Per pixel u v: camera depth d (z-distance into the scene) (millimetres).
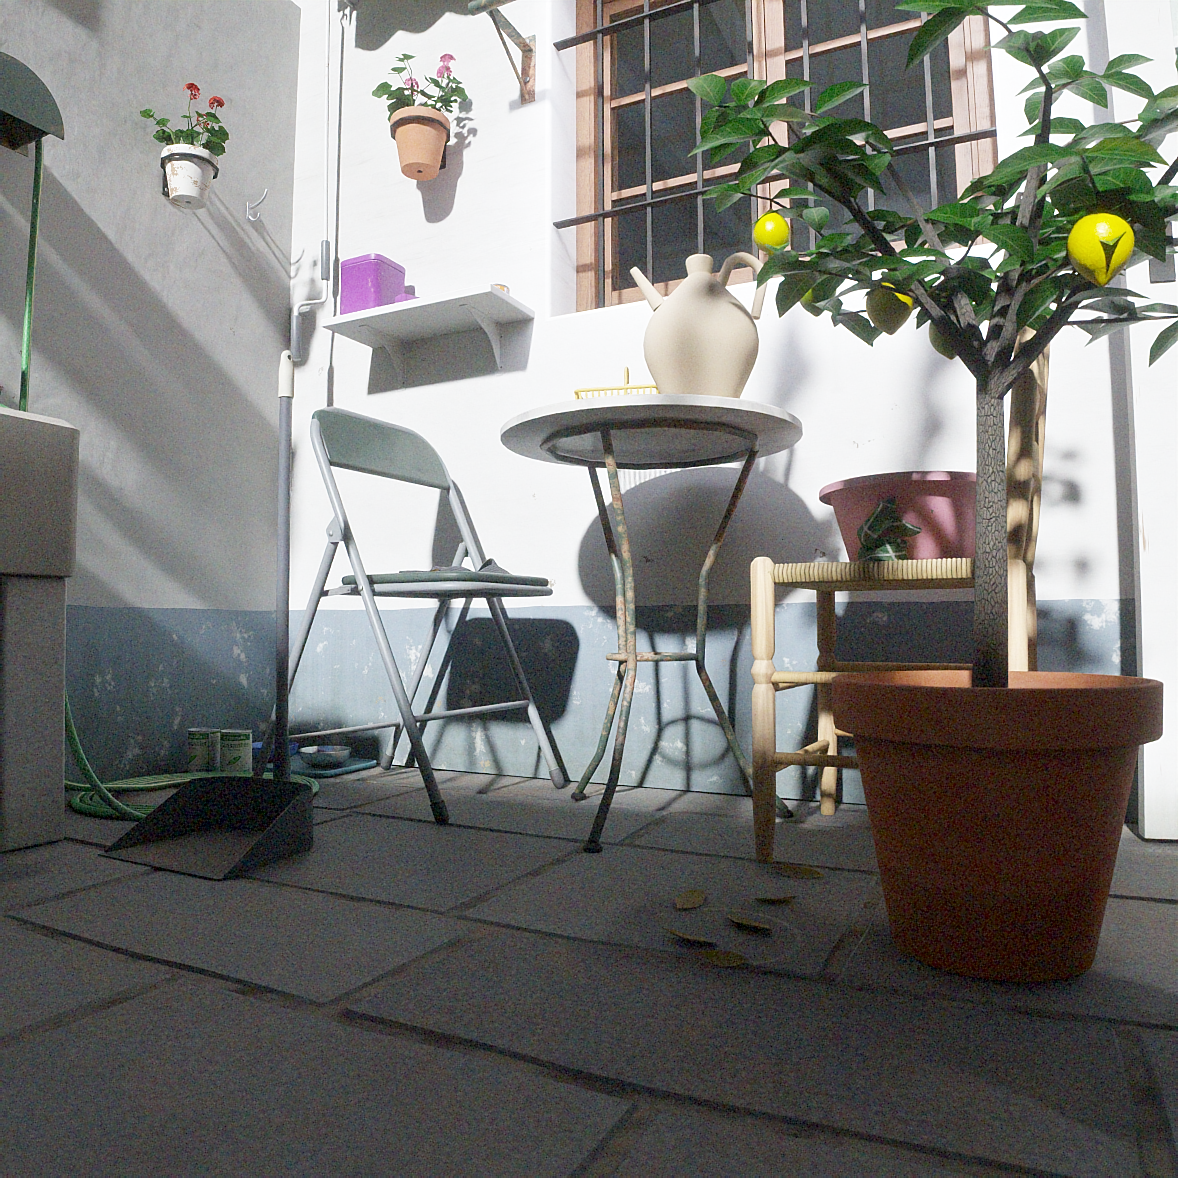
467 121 2294
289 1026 789
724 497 1941
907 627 1757
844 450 1827
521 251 2198
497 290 2019
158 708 2130
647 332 1504
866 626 1793
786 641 1867
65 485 1444
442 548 2271
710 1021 804
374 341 2339
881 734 907
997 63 1712
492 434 2215
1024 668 1198
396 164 2395
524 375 2180
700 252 2011
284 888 1229
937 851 894
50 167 1888
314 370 2497
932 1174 562
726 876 1277
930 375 1754
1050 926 862
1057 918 861
